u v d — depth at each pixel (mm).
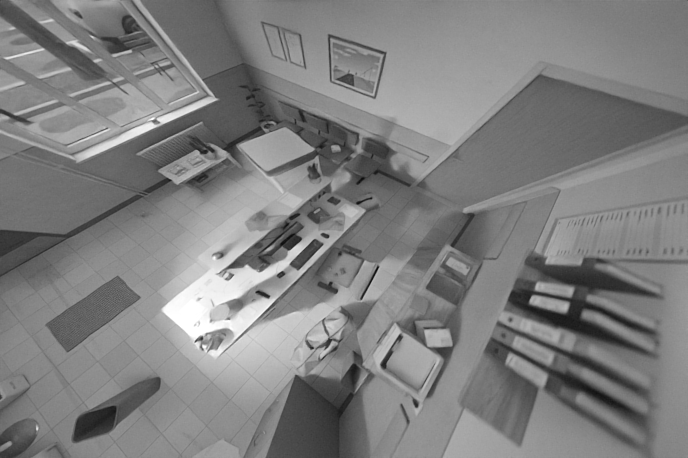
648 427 567
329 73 1936
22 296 2161
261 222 1552
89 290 2211
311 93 2351
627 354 702
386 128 2187
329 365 1955
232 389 1843
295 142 2162
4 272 2242
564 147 1462
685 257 769
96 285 2239
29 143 1710
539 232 1506
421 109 1736
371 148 2535
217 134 3000
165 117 2392
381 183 3083
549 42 997
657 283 780
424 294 1632
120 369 1887
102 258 2386
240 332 1491
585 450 620
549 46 1009
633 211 1063
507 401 795
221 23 2092
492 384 820
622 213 1102
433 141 1986
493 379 828
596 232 1138
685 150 1075
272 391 1846
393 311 1668
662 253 834
